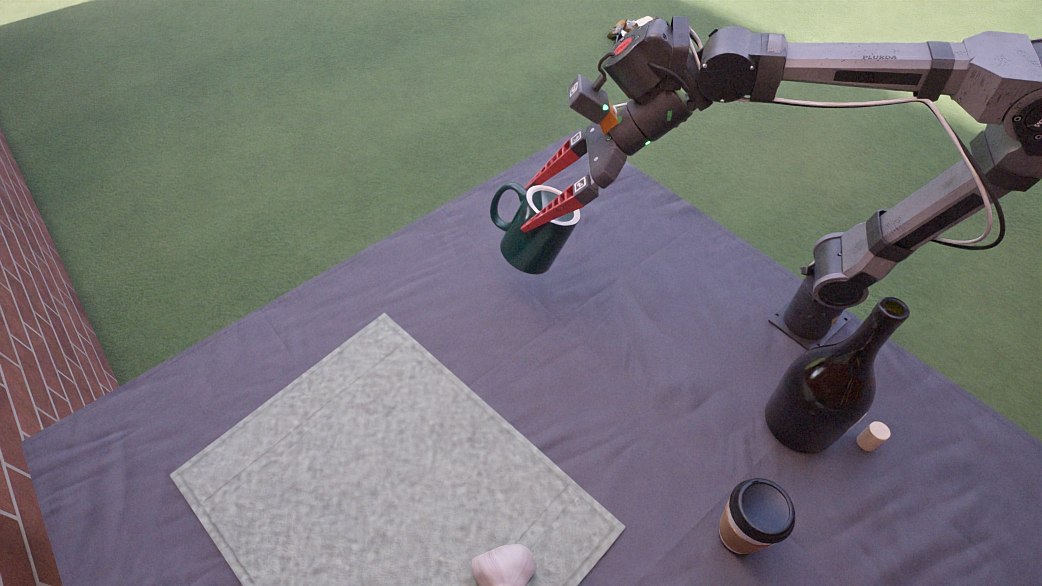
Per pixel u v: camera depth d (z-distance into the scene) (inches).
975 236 78.97
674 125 25.49
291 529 27.54
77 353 62.03
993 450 28.99
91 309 75.99
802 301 31.70
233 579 26.43
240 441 30.35
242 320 35.33
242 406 31.77
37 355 51.33
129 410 31.84
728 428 30.13
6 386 42.15
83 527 28.06
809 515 27.36
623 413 30.82
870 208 82.80
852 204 83.39
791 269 76.45
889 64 21.04
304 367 33.17
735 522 23.71
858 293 28.76
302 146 95.40
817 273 29.87
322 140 96.20
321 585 26.01
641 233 38.70
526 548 25.01
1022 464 28.52
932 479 28.21
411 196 87.27
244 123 99.73
